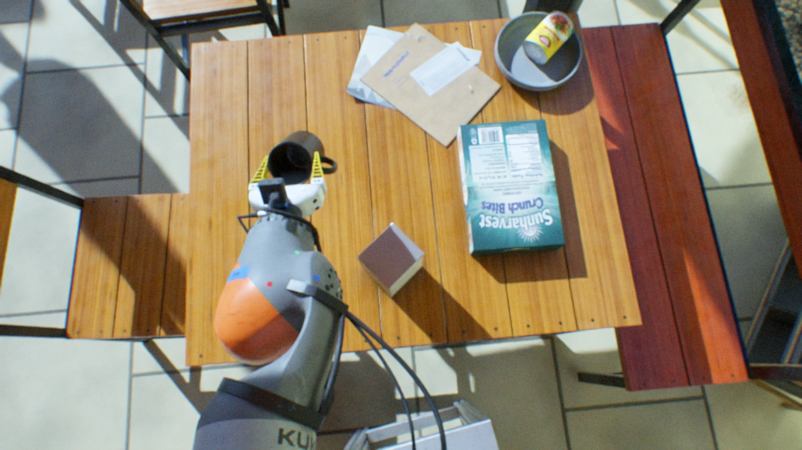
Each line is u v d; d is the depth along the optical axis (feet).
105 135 6.531
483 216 3.600
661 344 4.408
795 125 3.752
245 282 2.088
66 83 6.724
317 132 3.966
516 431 5.608
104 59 6.815
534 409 5.666
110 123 6.574
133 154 6.463
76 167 6.419
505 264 3.695
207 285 3.661
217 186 3.854
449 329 3.577
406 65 4.099
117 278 4.568
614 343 5.847
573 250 3.720
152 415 5.660
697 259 4.599
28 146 6.495
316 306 2.024
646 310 4.483
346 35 4.188
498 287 3.652
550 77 4.045
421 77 4.069
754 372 4.285
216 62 4.127
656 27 5.220
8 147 6.492
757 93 4.120
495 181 3.667
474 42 4.169
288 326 2.080
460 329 3.576
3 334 3.856
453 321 3.591
